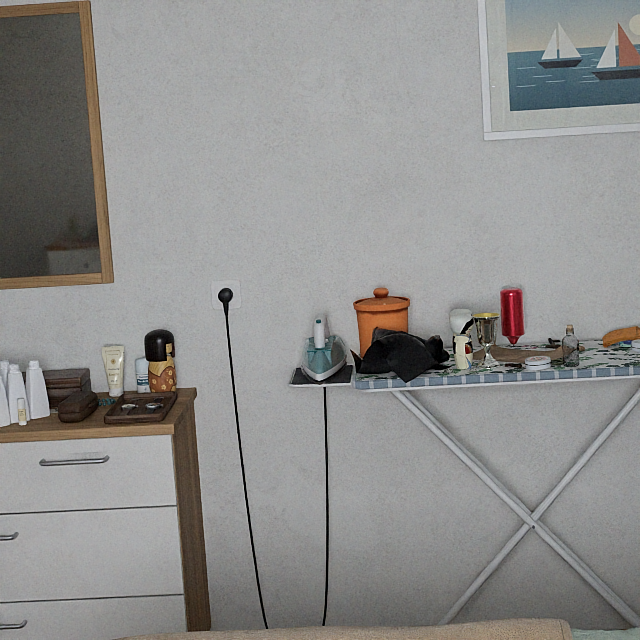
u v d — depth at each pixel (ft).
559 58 13.857
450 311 14.282
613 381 14.311
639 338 13.645
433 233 14.179
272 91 14.050
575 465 13.639
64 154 14.188
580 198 14.067
